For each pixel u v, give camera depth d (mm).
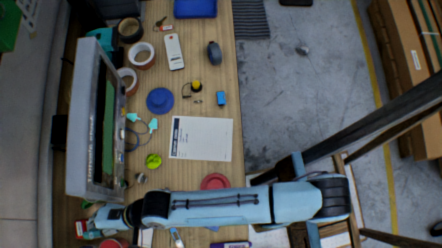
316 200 641
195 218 668
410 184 1959
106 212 782
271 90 2155
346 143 883
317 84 2168
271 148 2043
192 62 1203
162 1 1285
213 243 1009
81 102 688
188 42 1227
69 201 1054
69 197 1059
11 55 855
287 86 2163
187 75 1188
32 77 991
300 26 2301
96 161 717
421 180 1964
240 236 1025
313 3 2364
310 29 2294
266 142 2054
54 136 814
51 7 1117
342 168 1031
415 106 606
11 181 828
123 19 1207
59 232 1021
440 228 1734
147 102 1153
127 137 1122
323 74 2190
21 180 886
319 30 2293
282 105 2125
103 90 795
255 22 2301
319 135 2065
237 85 1176
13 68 868
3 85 814
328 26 2304
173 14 1266
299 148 2041
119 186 886
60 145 834
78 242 1013
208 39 1231
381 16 2176
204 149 1109
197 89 1163
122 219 746
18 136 890
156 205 692
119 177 893
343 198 638
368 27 2309
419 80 1860
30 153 958
